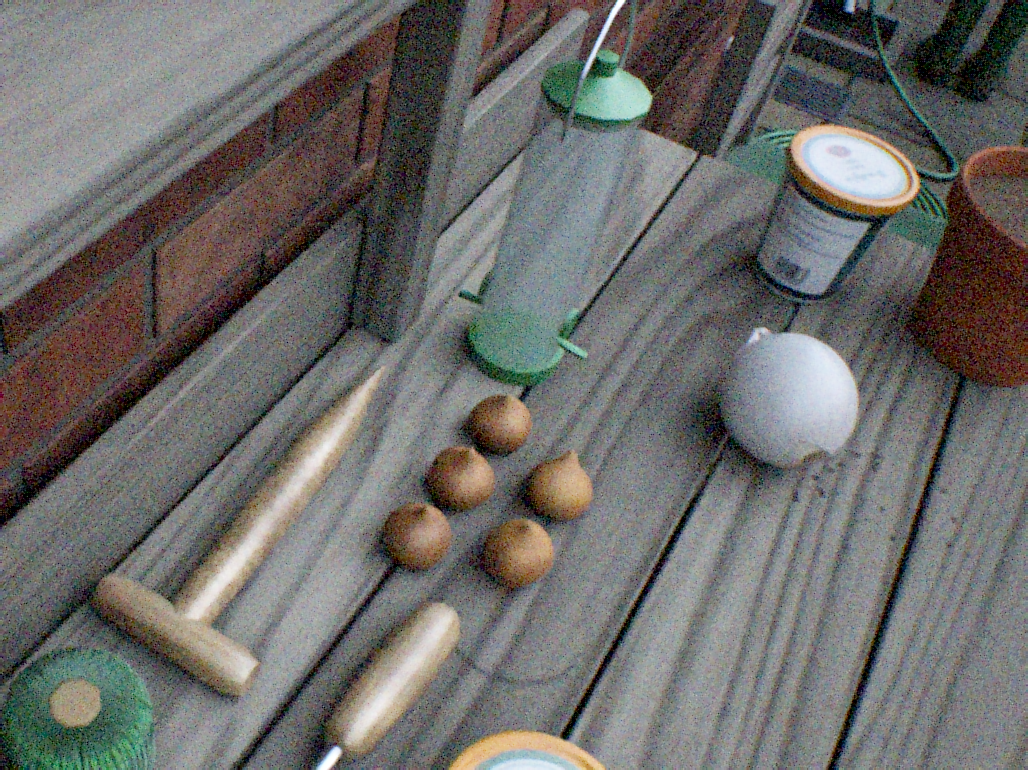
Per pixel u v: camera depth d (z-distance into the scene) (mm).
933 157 2588
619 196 923
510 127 918
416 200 693
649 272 856
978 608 650
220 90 244
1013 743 587
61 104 233
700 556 670
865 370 791
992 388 785
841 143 797
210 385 650
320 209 748
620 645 626
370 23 290
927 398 774
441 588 647
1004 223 743
